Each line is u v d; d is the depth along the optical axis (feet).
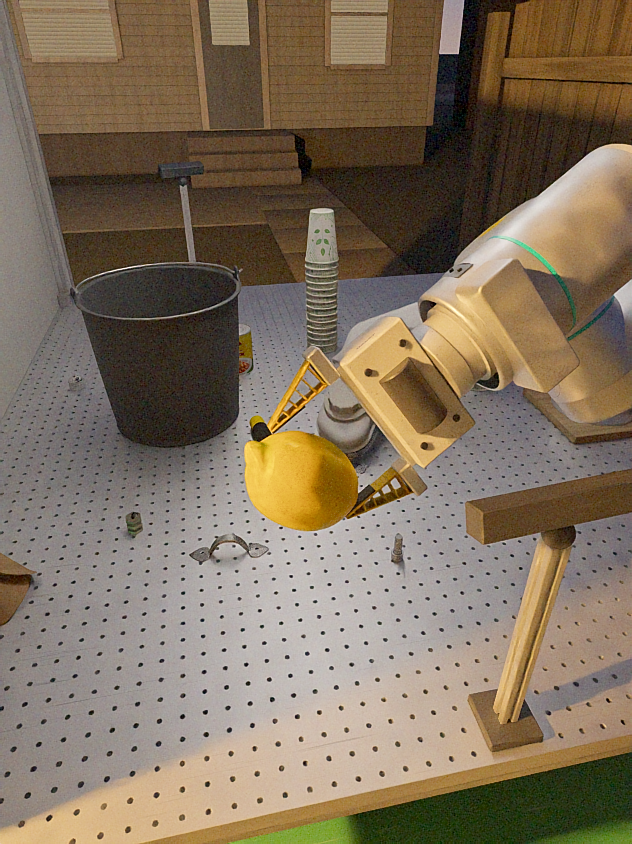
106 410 3.924
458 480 3.254
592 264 1.352
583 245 1.344
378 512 3.024
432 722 2.063
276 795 1.861
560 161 9.288
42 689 2.179
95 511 3.040
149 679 2.211
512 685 1.899
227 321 3.340
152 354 3.157
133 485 3.226
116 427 3.741
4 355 4.000
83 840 1.757
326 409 3.388
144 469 3.352
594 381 1.732
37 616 2.465
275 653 2.305
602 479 1.552
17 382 4.198
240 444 3.569
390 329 1.375
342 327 5.143
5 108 4.627
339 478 1.366
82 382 4.166
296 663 2.267
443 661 2.272
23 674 2.232
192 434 3.531
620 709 2.104
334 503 1.362
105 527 2.935
